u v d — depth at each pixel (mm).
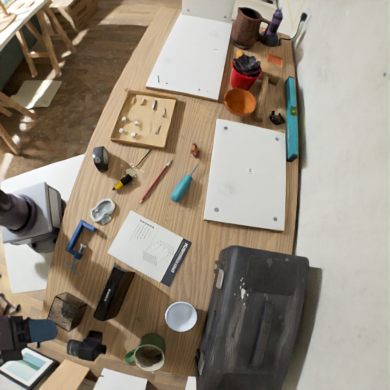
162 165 702
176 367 530
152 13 2042
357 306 339
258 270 456
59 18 1675
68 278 580
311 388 352
